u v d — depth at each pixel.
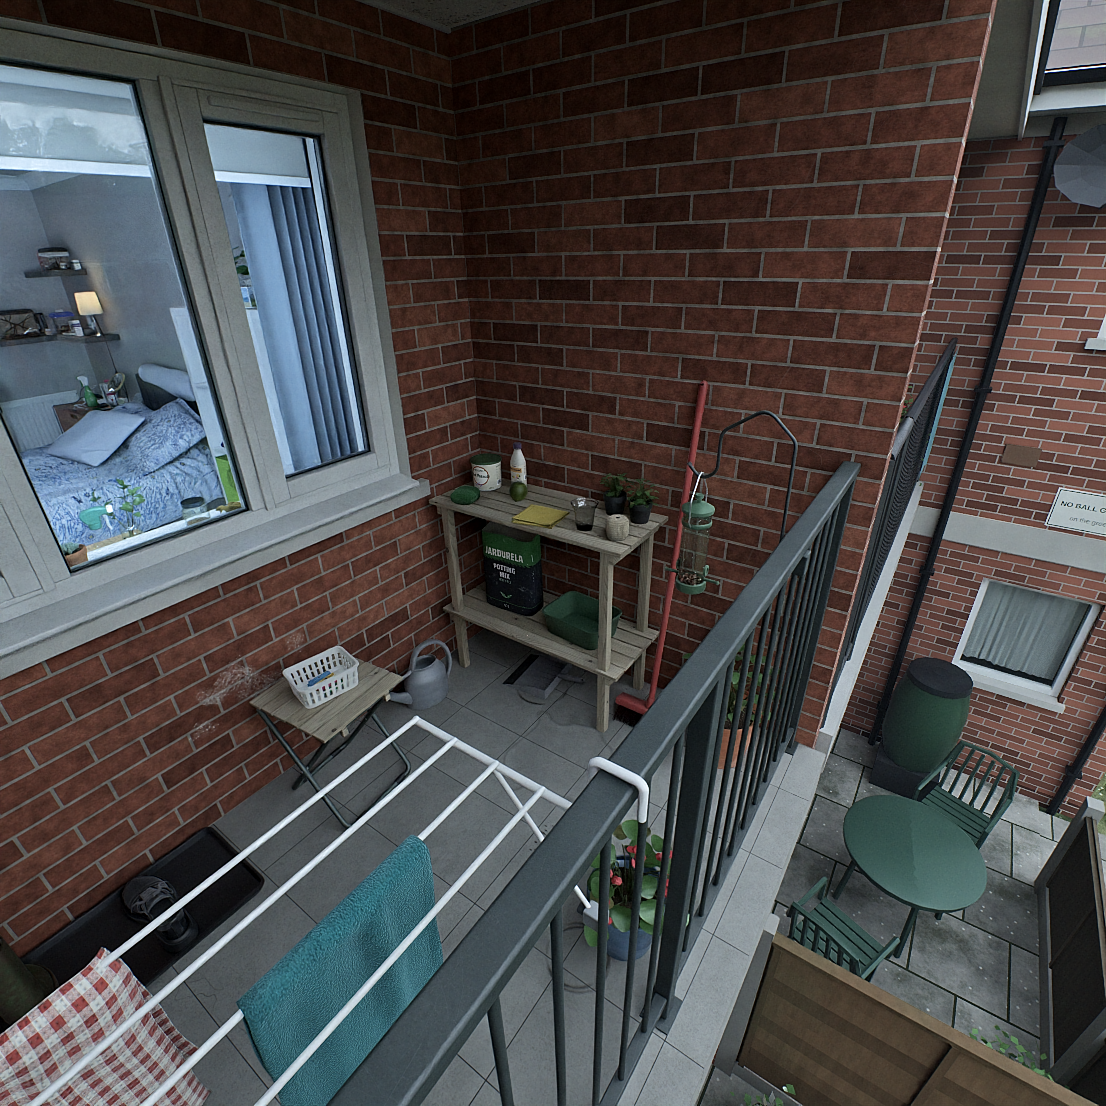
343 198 1.763
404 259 1.952
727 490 1.935
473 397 2.402
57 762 1.467
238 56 1.393
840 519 1.711
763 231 1.571
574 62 1.671
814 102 1.393
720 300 1.708
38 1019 0.526
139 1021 0.605
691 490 2.012
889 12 1.248
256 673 1.892
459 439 2.398
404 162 1.853
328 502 2.004
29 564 1.353
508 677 2.547
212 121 1.443
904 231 1.394
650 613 2.333
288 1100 0.597
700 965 1.488
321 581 2.013
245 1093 1.256
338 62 1.596
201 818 1.854
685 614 2.235
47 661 1.396
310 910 1.634
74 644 1.398
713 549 2.054
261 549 1.749
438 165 1.963
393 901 0.667
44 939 1.538
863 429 1.624
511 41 1.749
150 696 1.626
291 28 1.473
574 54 1.662
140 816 1.685
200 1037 1.352
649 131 1.633
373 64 1.680
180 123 1.370
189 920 1.561
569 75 1.694
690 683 0.815
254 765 1.973
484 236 2.083
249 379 1.675
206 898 1.662
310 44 1.522
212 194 1.469
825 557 1.688
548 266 1.986
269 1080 1.278
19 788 1.409
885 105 1.319
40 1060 0.528
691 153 1.595
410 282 1.997
